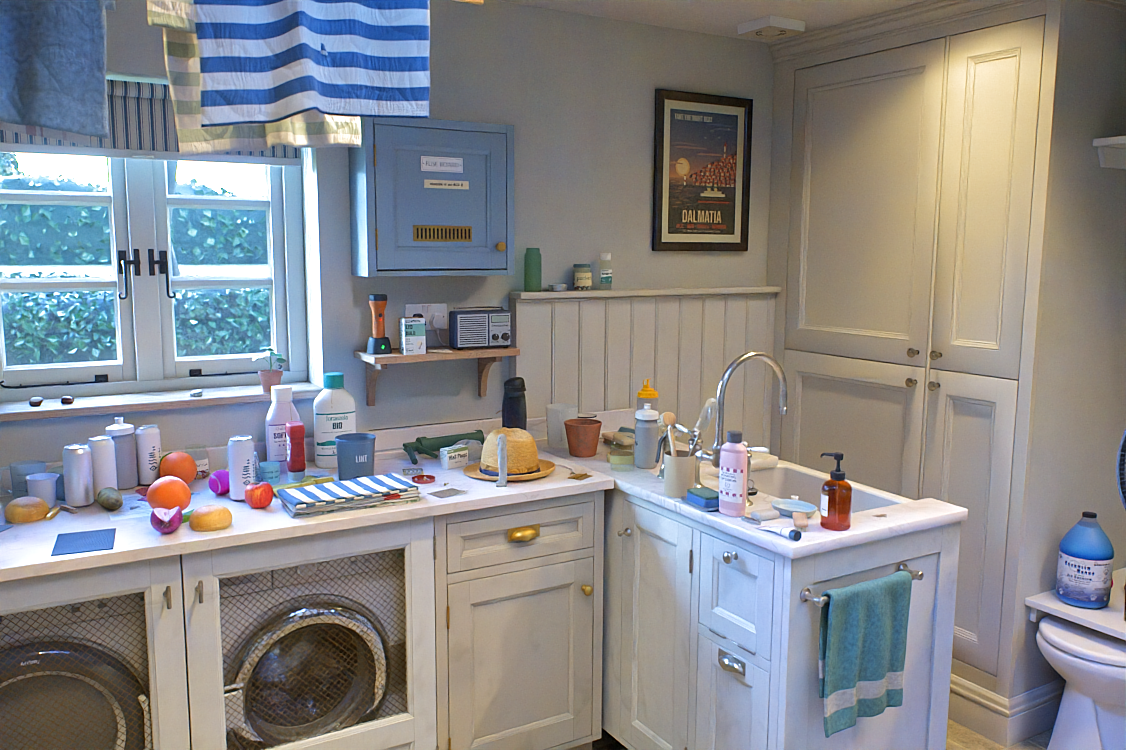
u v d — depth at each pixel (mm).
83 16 1410
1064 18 2705
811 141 3565
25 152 2493
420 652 2477
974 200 2982
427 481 2631
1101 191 2905
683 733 2522
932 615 2424
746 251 3738
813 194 3575
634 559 2674
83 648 2129
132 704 2180
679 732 2537
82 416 2578
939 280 3099
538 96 3178
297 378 3042
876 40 3257
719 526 2309
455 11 2990
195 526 2176
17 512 2237
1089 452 3050
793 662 2163
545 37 3165
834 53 3424
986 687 3046
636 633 2697
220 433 2774
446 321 3095
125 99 2606
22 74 1407
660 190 3452
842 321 3491
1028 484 2895
